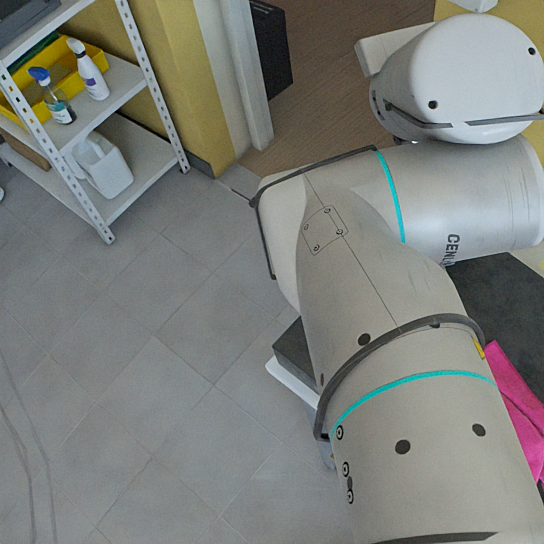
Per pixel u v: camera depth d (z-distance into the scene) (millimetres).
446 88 329
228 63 1633
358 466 305
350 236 352
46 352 1930
